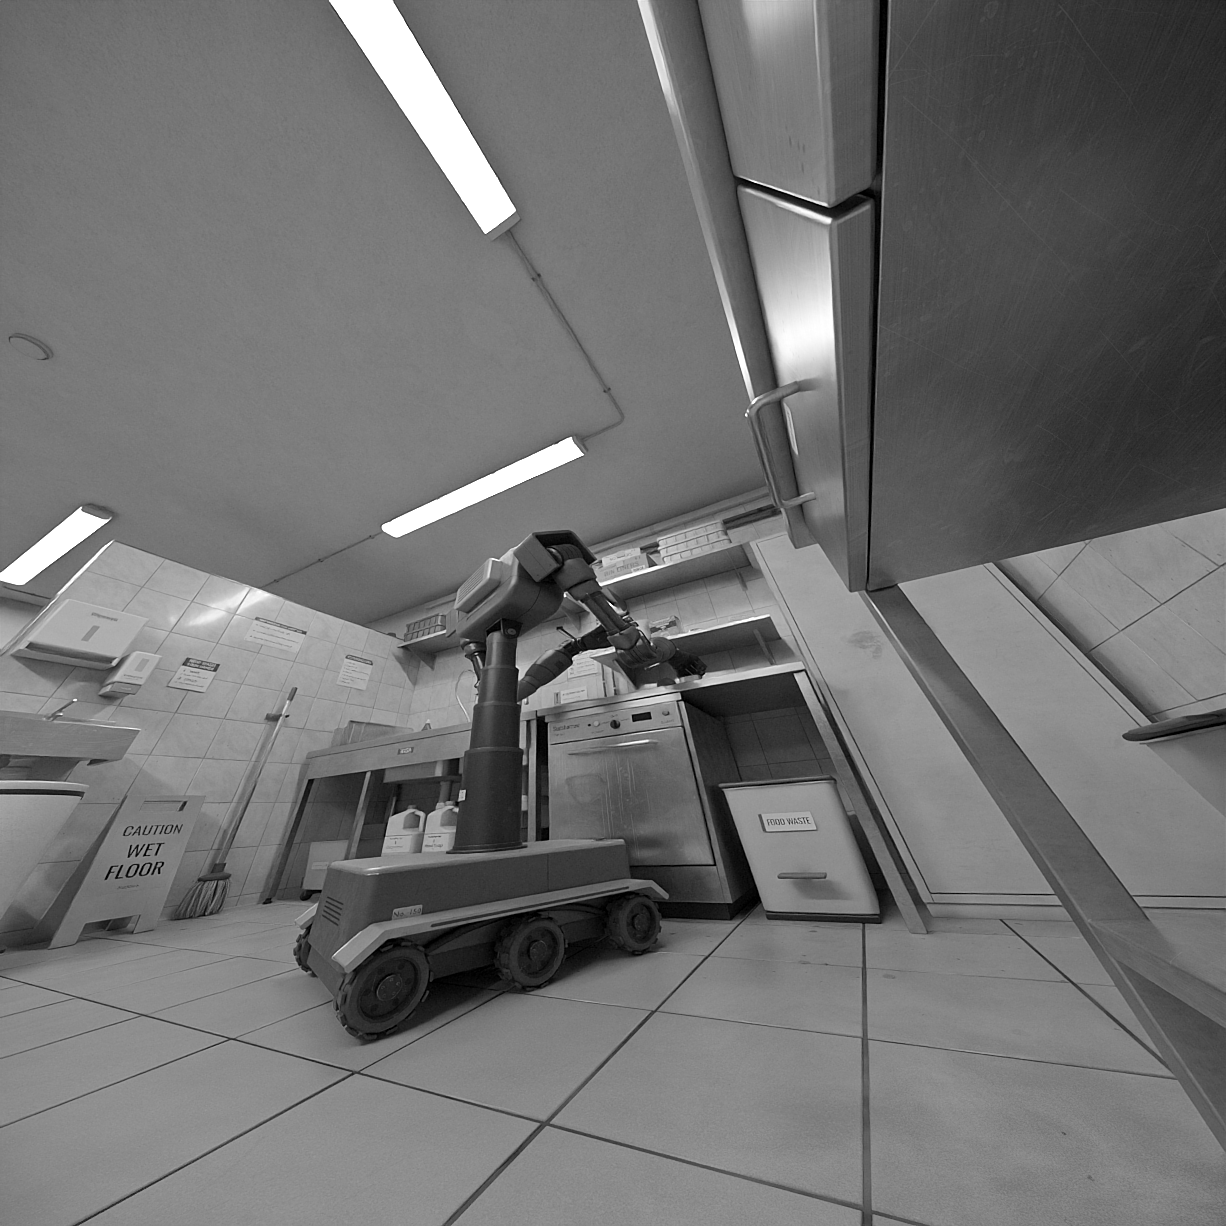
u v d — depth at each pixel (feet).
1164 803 3.270
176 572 7.352
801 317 0.924
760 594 7.586
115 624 6.125
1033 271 0.726
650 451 7.957
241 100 3.887
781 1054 1.735
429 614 12.365
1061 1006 1.971
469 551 10.547
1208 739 1.727
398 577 11.452
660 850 4.197
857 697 4.664
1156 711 3.642
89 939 4.753
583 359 6.278
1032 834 1.216
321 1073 1.809
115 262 4.913
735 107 0.772
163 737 6.363
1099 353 0.872
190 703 6.798
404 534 9.785
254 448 7.378
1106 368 0.905
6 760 5.089
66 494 8.085
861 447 1.061
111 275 5.023
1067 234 0.680
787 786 4.218
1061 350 0.861
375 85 3.853
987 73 0.523
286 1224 1.119
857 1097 1.458
